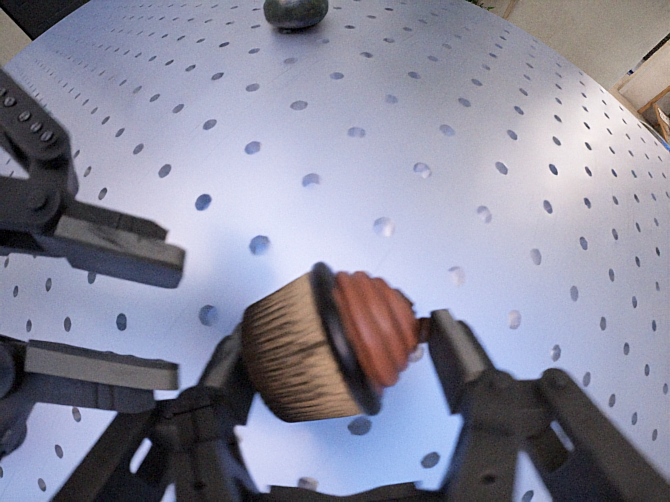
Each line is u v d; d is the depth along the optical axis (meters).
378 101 0.181
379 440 0.117
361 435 0.119
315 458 0.113
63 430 0.100
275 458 0.112
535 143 0.179
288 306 0.085
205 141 0.169
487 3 0.774
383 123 0.174
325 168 0.162
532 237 0.152
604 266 0.147
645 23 0.384
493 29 0.254
